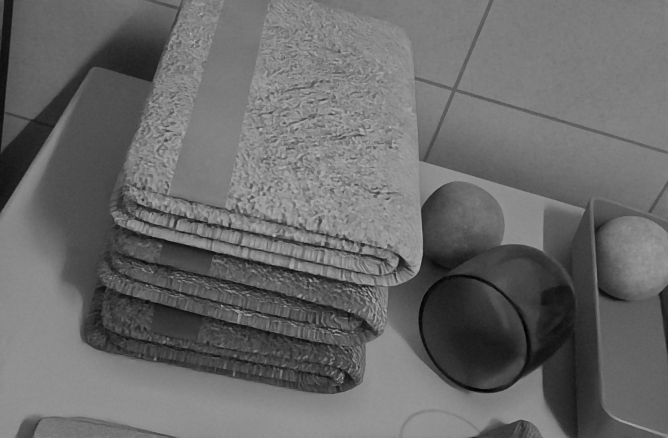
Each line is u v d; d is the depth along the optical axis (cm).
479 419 59.1
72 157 68.8
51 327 56.5
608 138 79.8
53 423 48.9
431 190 76.4
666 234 68.1
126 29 80.3
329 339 52.8
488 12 74.6
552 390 62.6
